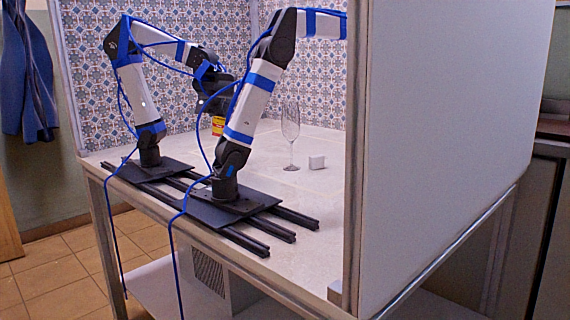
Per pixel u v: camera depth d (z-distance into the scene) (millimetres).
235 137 838
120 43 1021
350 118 472
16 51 2067
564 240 1194
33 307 1810
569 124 1360
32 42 2195
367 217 495
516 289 1363
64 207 2557
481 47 674
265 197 922
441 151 631
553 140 1193
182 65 1686
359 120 463
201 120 1813
